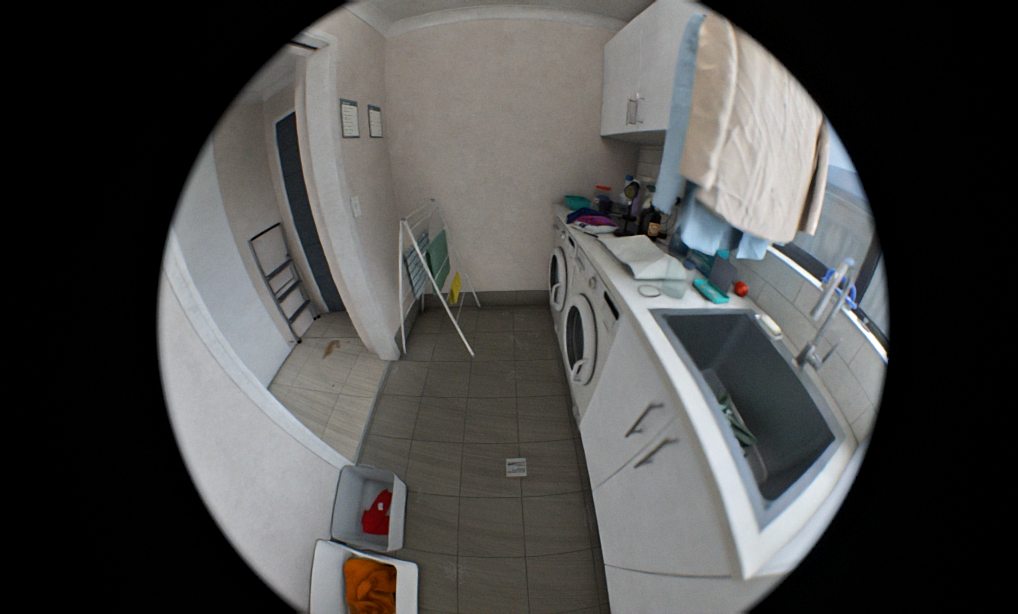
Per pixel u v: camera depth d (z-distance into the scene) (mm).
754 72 138
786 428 362
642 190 1411
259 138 733
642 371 555
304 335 1758
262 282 1209
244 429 340
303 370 1429
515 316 2028
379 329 1406
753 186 324
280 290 1422
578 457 1104
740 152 284
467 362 1620
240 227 869
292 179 1138
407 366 1564
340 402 1266
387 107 1013
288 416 548
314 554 384
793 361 393
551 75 986
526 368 1590
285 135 869
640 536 427
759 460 423
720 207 379
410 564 574
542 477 1023
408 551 668
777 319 537
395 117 1076
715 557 180
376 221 1252
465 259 1853
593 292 967
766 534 132
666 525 343
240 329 967
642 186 1400
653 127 707
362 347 1685
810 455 241
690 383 389
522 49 849
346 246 1025
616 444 678
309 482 560
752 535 144
